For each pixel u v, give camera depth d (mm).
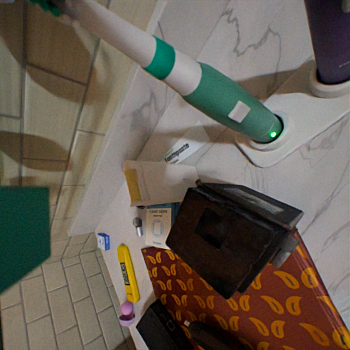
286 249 131
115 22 61
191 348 319
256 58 215
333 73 138
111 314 740
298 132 183
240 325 255
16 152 289
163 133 342
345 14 90
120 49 69
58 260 764
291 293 206
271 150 200
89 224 573
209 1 221
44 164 332
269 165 205
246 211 129
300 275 198
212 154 269
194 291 314
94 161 384
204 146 278
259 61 213
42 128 276
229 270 122
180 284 338
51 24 190
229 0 230
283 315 214
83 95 265
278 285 215
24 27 185
